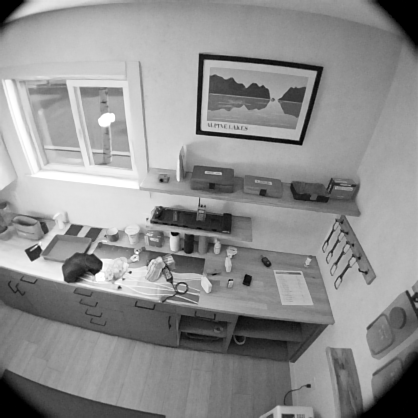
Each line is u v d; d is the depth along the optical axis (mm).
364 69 1038
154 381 1781
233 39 1061
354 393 941
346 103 1148
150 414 1577
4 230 1715
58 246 1745
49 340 1958
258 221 1687
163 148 1452
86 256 1638
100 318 1811
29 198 1887
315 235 1690
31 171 1692
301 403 1544
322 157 1341
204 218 1566
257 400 1692
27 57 1209
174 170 1524
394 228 977
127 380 1769
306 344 1619
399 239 935
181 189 1343
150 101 1293
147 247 1800
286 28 999
